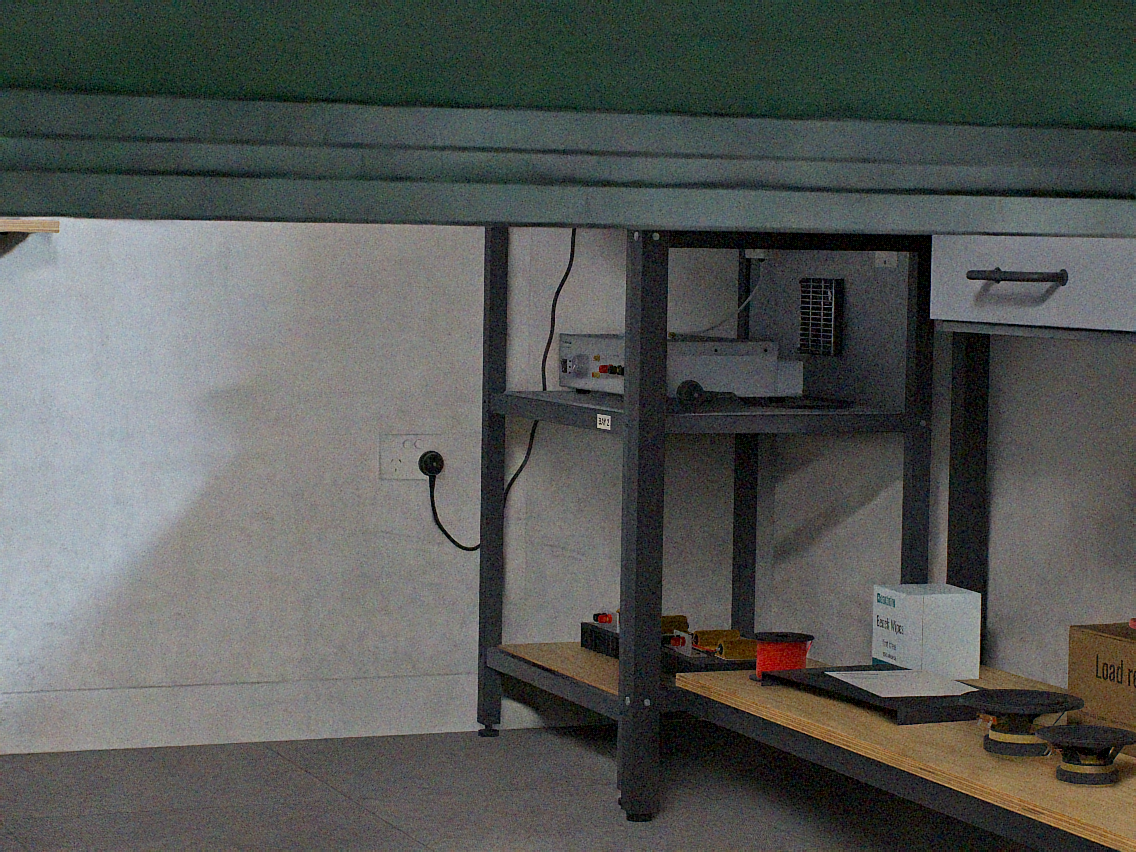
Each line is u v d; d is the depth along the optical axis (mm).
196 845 3754
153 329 4437
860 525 4555
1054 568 4010
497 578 4599
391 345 4581
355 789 4153
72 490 4407
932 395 4333
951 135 1128
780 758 4464
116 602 4444
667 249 3909
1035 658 4059
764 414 4123
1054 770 3299
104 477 4424
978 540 4117
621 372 4291
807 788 4221
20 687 4398
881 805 4102
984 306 2978
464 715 4655
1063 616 3988
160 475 4456
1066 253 2828
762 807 4072
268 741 4537
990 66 787
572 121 1070
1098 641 3455
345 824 3904
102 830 3839
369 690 4593
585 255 4693
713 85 902
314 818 3941
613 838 3841
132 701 4451
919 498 4202
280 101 1029
